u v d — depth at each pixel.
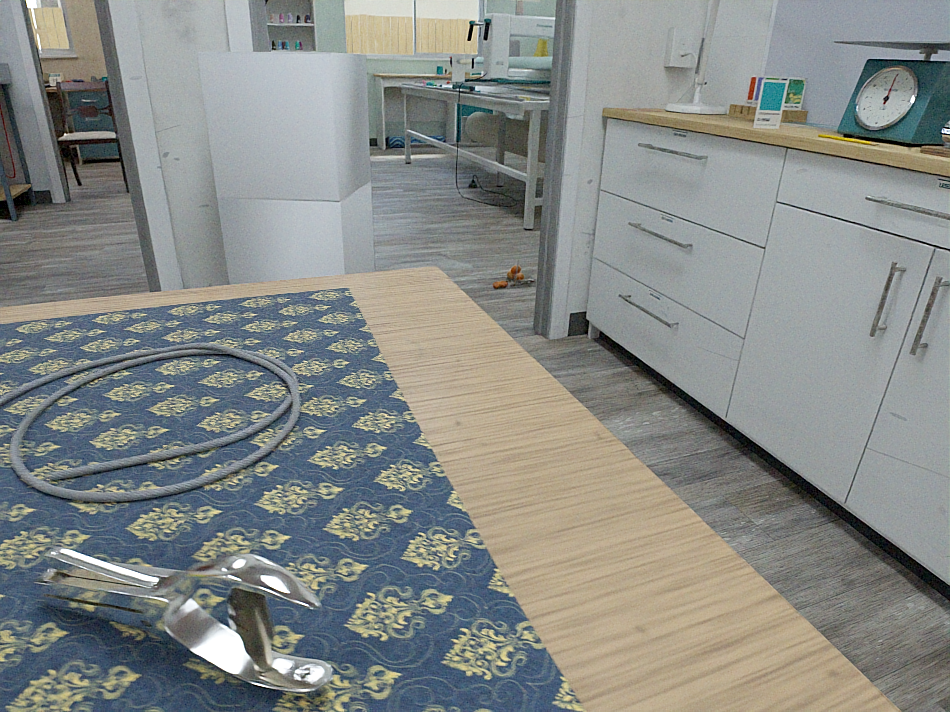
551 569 0.296
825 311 1.386
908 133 1.253
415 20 7.440
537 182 5.666
